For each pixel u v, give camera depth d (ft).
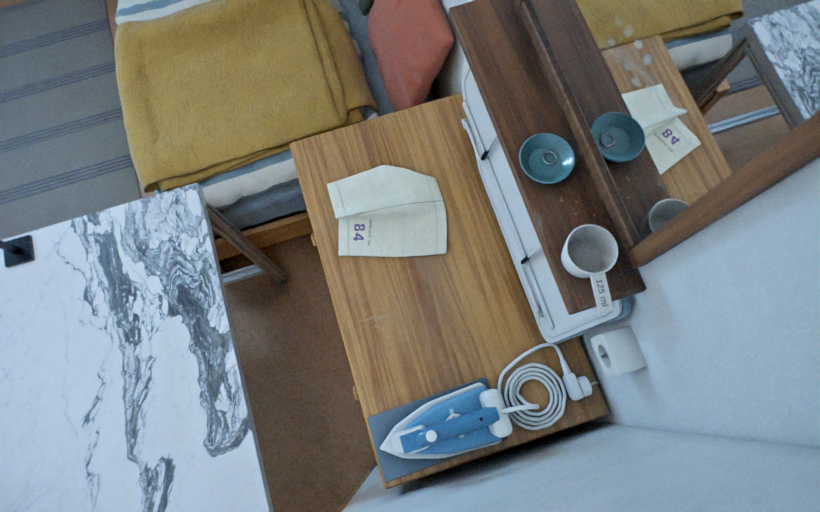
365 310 3.571
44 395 3.519
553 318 3.256
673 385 2.480
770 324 1.706
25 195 6.900
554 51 2.557
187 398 3.490
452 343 3.496
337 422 6.043
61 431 3.453
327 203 3.791
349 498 3.996
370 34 5.287
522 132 2.672
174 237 3.801
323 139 3.931
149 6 5.413
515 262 3.567
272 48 5.061
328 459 5.936
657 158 1.978
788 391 1.719
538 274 3.306
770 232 1.586
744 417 2.001
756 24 1.361
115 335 3.617
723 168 1.643
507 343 3.486
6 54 7.508
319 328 6.343
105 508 3.319
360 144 3.912
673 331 2.328
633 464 2.166
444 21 4.288
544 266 3.209
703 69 1.599
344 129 3.949
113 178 6.934
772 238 1.585
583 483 2.124
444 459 3.287
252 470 3.357
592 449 2.765
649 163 2.041
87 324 3.643
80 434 3.445
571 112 2.519
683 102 1.735
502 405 2.951
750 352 1.849
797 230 1.483
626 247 2.380
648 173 2.069
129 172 6.952
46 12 7.689
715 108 1.599
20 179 6.965
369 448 5.957
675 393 2.484
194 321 3.630
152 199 3.887
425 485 3.383
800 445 1.740
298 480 5.884
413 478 3.277
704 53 1.574
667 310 2.324
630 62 1.962
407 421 3.261
